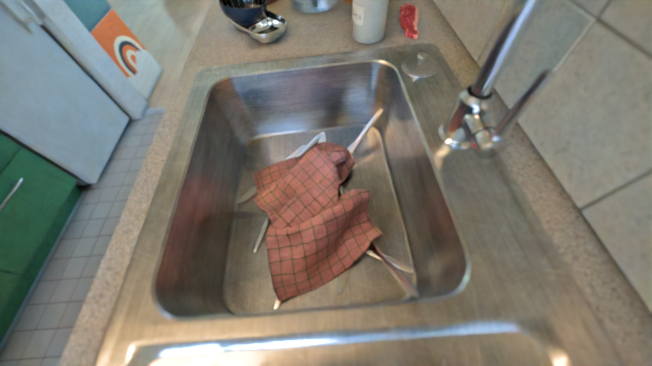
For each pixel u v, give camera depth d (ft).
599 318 0.808
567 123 1.012
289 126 2.082
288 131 2.121
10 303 3.677
